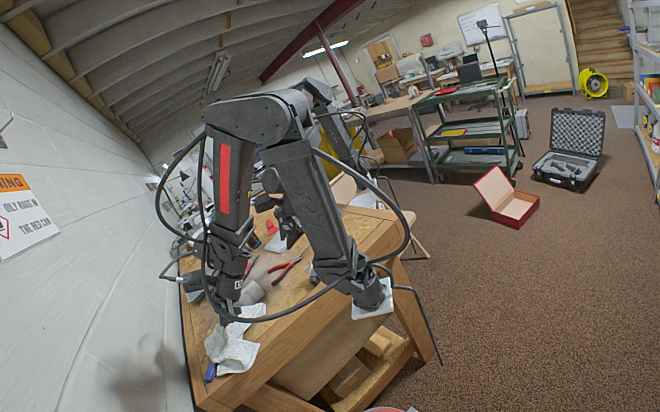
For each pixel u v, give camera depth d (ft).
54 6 1.756
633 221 2.921
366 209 2.525
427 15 12.056
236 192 1.105
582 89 8.426
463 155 7.286
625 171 3.801
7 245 0.650
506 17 8.740
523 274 3.767
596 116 3.951
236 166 1.019
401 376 3.433
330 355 2.282
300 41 10.520
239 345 1.555
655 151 3.065
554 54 8.430
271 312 1.828
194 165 5.090
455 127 6.975
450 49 11.789
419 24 12.874
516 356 2.750
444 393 2.878
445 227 5.957
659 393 1.075
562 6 6.517
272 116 0.801
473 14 10.117
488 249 4.690
